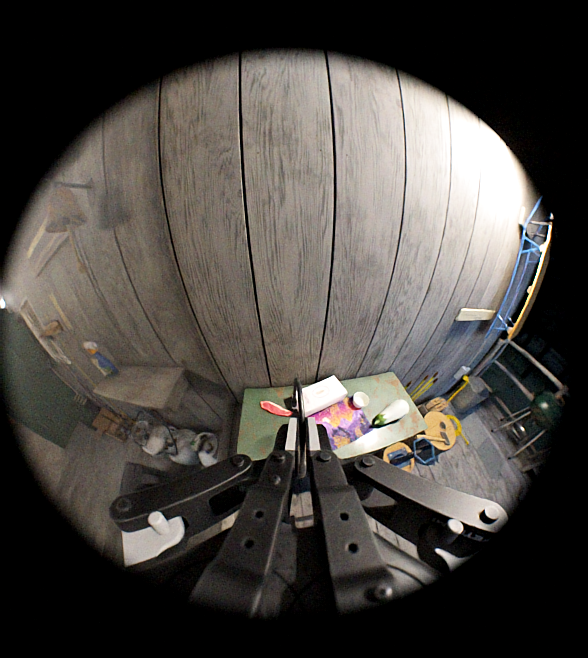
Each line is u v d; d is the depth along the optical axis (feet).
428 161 0.435
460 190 0.502
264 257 1.053
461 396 3.165
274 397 1.941
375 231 0.926
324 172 0.661
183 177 0.579
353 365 1.932
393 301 1.342
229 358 1.689
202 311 1.289
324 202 0.807
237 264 1.066
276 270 1.124
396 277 1.176
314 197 0.785
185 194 0.667
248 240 1.004
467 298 1.312
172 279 1.006
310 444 0.201
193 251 0.952
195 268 1.039
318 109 0.316
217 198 0.735
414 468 2.339
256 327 1.447
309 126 0.422
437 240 0.897
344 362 1.872
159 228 0.737
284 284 1.202
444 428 2.225
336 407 1.745
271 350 1.648
